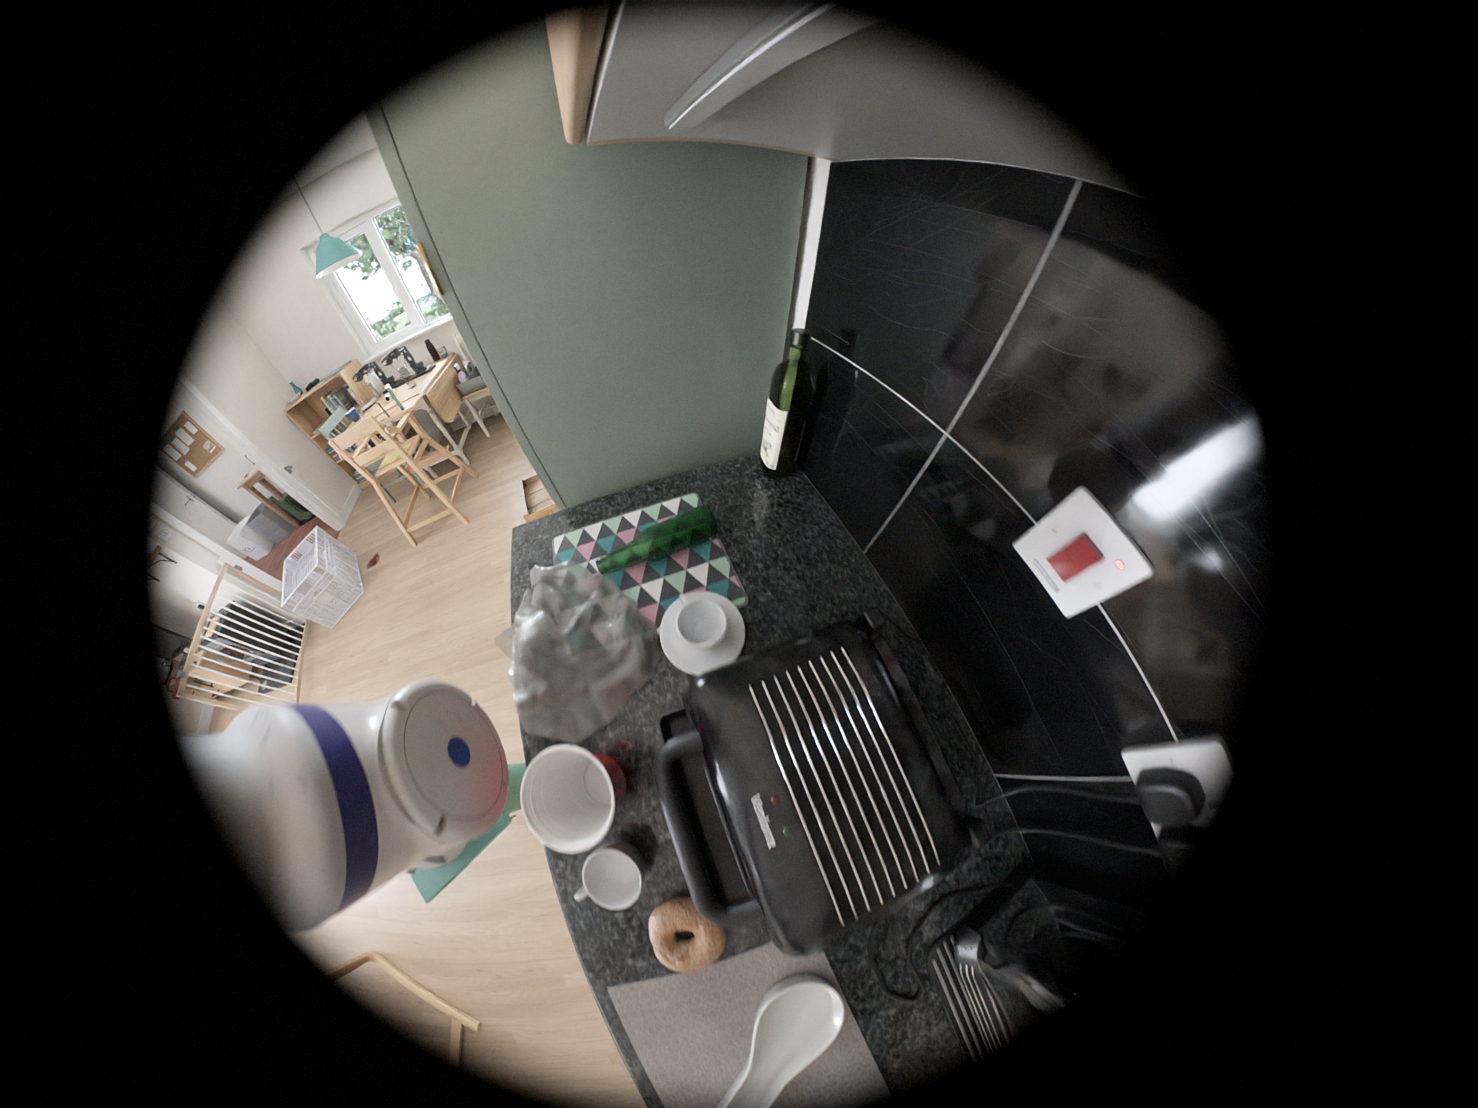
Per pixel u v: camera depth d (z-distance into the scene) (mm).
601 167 179
